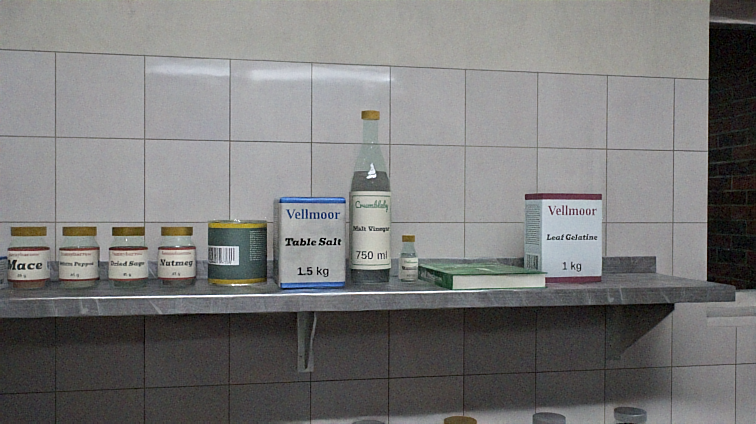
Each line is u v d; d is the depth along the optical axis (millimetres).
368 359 1386
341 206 1176
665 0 1495
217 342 1332
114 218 1295
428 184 1404
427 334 1407
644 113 1489
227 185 1332
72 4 1278
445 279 1180
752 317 1542
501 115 1431
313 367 1361
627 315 1420
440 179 1409
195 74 1319
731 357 1534
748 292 1712
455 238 1416
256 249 1201
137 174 1302
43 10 1269
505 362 1438
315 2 1359
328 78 1365
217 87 1327
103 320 1294
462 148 1416
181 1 1313
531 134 1443
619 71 1477
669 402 1507
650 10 1489
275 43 1346
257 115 1341
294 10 1352
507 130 1433
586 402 1472
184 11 1314
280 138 1349
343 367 1377
